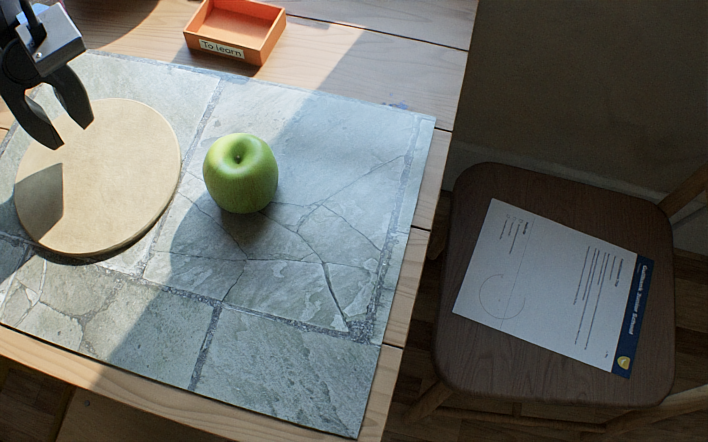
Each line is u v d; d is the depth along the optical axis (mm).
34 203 593
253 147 555
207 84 672
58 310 551
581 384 823
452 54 697
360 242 586
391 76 681
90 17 729
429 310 1333
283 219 597
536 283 892
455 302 877
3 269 569
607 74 989
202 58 693
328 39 705
